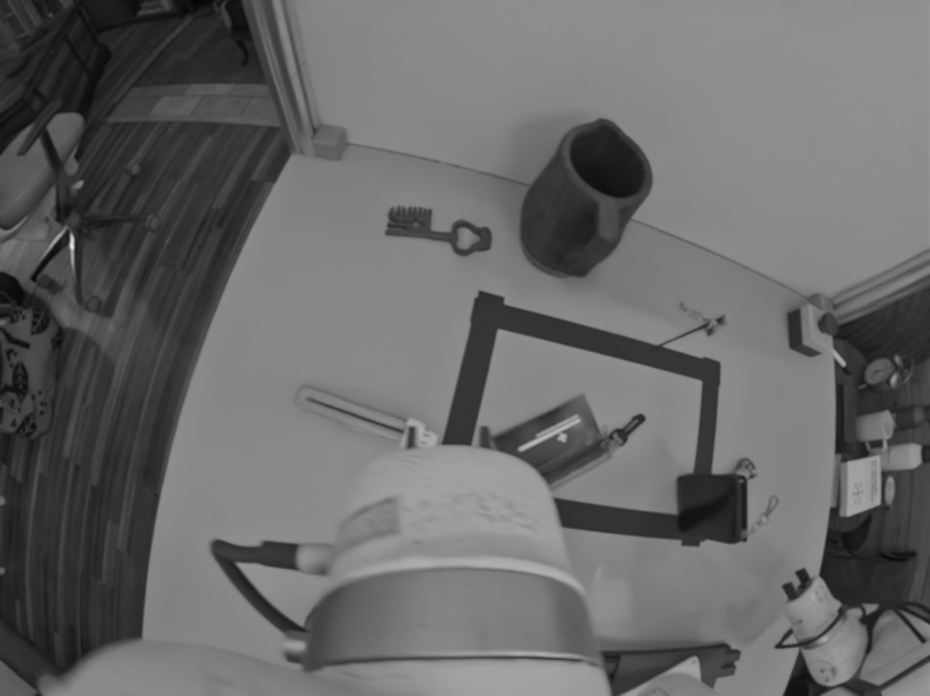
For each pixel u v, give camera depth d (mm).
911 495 909
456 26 327
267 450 418
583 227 397
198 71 1506
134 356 1140
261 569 380
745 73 275
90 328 1136
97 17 1451
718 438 484
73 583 872
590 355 493
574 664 63
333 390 445
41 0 1219
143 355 1146
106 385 1096
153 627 333
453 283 497
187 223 1292
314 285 475
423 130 489
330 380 448
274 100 417
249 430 421
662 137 397
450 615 66
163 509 379
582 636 71
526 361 481
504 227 527
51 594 829
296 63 382
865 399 807
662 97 345
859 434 751
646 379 494
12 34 1217
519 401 467
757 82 278
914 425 641
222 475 402
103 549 941
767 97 287
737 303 548
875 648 210
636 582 422
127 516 994
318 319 465
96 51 1369
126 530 980
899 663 116
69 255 1193
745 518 340
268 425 425
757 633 410
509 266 512
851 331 919
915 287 367
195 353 1175
